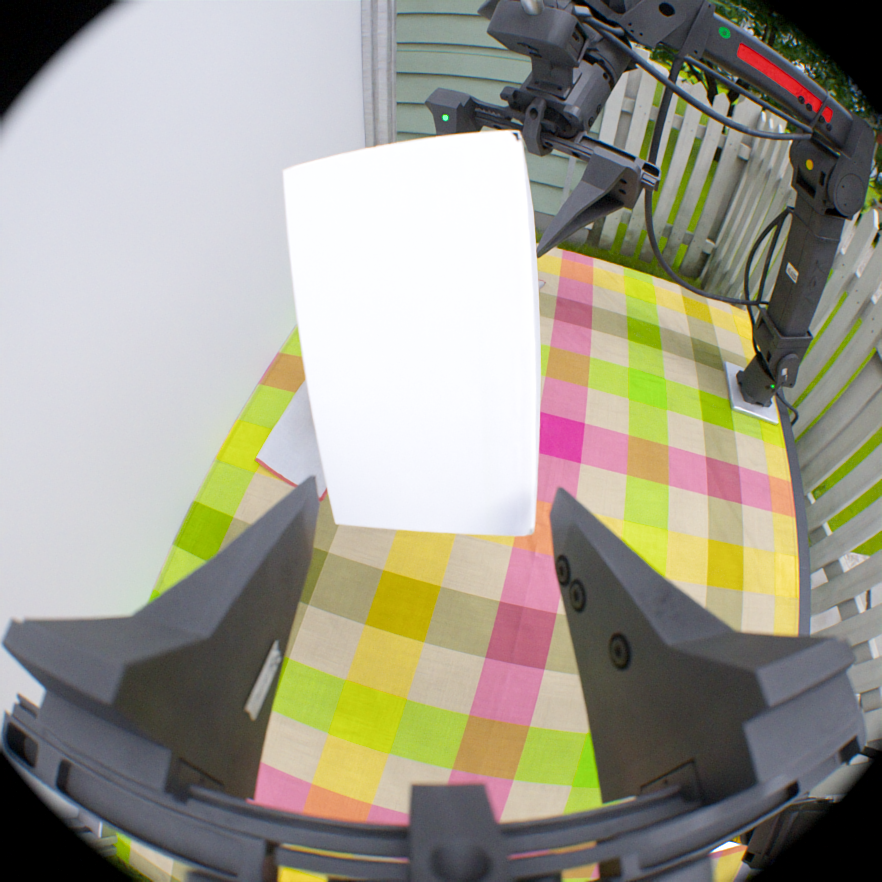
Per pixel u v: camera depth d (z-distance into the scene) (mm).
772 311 416
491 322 109
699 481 461
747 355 591
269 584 79
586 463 471
